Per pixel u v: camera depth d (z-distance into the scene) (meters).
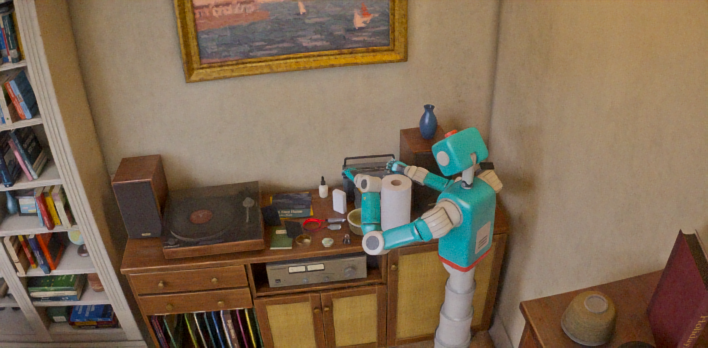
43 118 1.885
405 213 2.289
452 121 2.582
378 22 2.246
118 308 2.478
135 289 2.236
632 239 1.478
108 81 2.200
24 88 1.867
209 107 2.354
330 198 2.576
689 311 0.904
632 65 1.384
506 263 2.576
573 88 1.757
